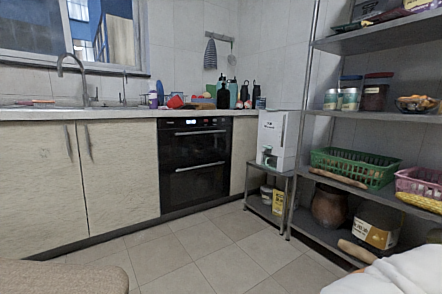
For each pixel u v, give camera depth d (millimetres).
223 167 1618
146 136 1222
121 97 1619
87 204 1113
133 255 1166
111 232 1291
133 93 1663
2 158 892
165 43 1725
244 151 1704
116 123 1115
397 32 856
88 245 1229
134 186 1241
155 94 1353
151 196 1317
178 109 1342
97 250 1197
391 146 1137
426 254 486
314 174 1143
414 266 462
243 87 1838
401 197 833
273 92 1780
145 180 1273
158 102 1488
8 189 923
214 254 1192
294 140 1364
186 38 1818
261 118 1462
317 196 1236
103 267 509
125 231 1341
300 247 1269
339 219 1170
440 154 995
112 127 1107
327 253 1226
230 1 1988
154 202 1337
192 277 1032
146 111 1169
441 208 742
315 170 1125
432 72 990
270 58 1768
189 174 2016
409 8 944
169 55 1764
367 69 1193
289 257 1184
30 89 1316
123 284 470
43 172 978
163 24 1685
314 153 1162
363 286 434
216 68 2015
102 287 449
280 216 1451
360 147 1262
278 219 1430
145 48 1746
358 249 992
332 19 1324
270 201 1655
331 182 1048
